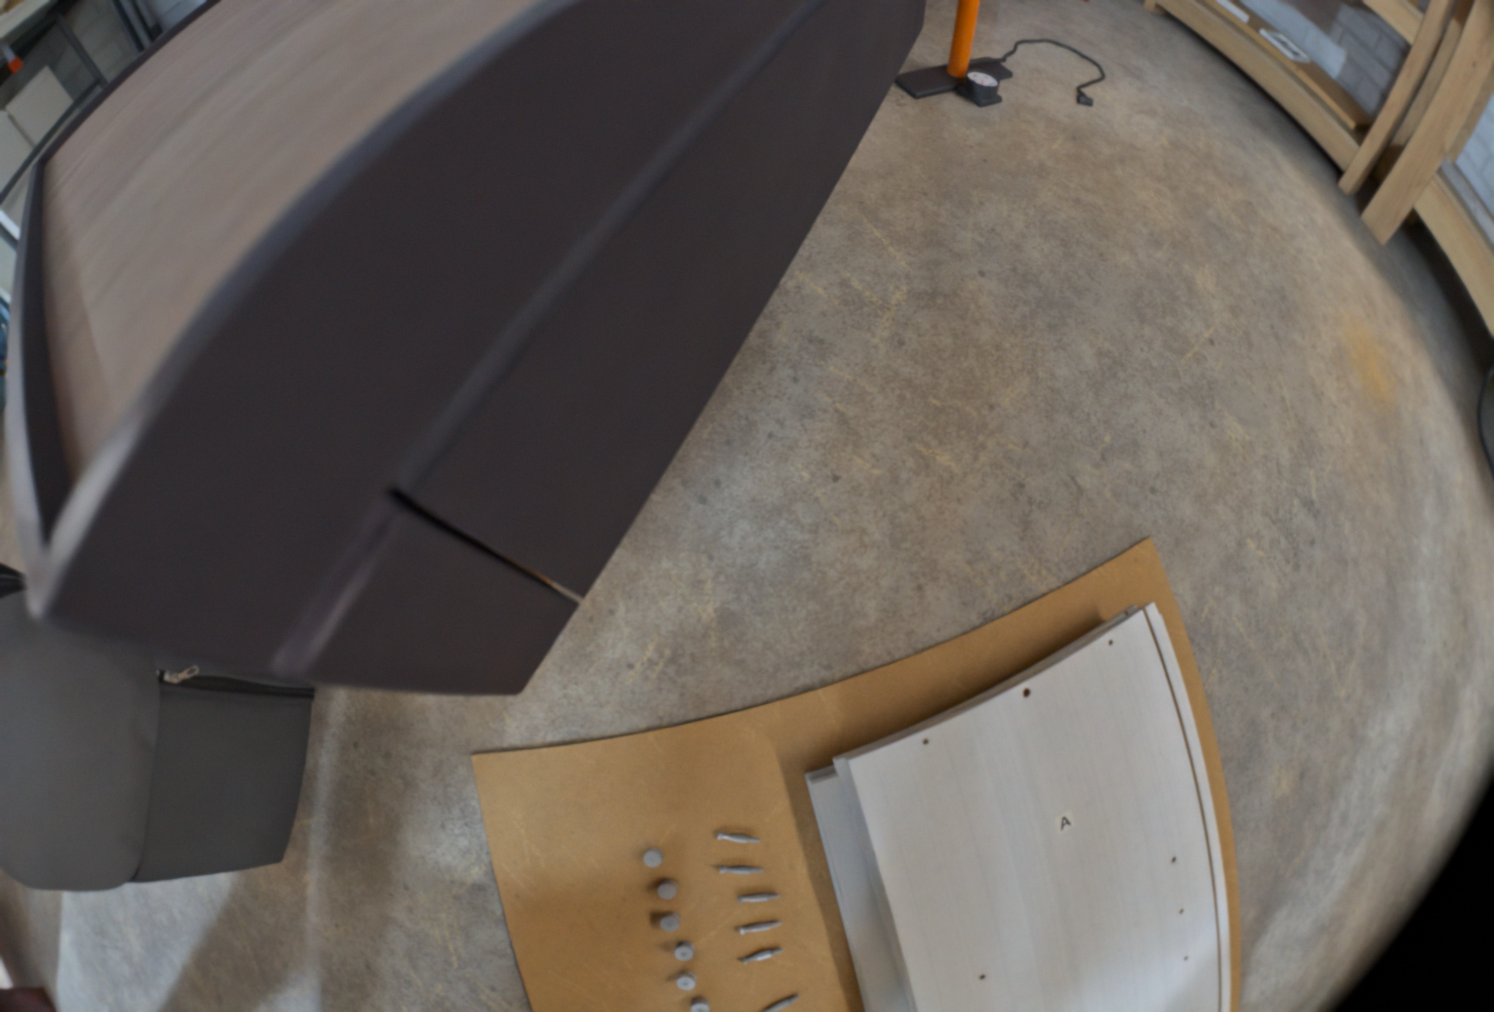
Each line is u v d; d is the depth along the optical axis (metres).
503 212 0.119
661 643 0.453
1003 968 0.199
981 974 0.201
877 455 0.509
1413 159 0.308
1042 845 0.251
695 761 0.390
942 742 0.318
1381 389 0.359
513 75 0.103
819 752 0.377
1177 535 0.393
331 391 0.096
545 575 0.210
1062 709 0.305
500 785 0.395
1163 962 0.139
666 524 0.510
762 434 0.541
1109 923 0.189
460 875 0.353
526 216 0.126
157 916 0.281
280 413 0.087
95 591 0.057
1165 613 0.356
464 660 0.178
